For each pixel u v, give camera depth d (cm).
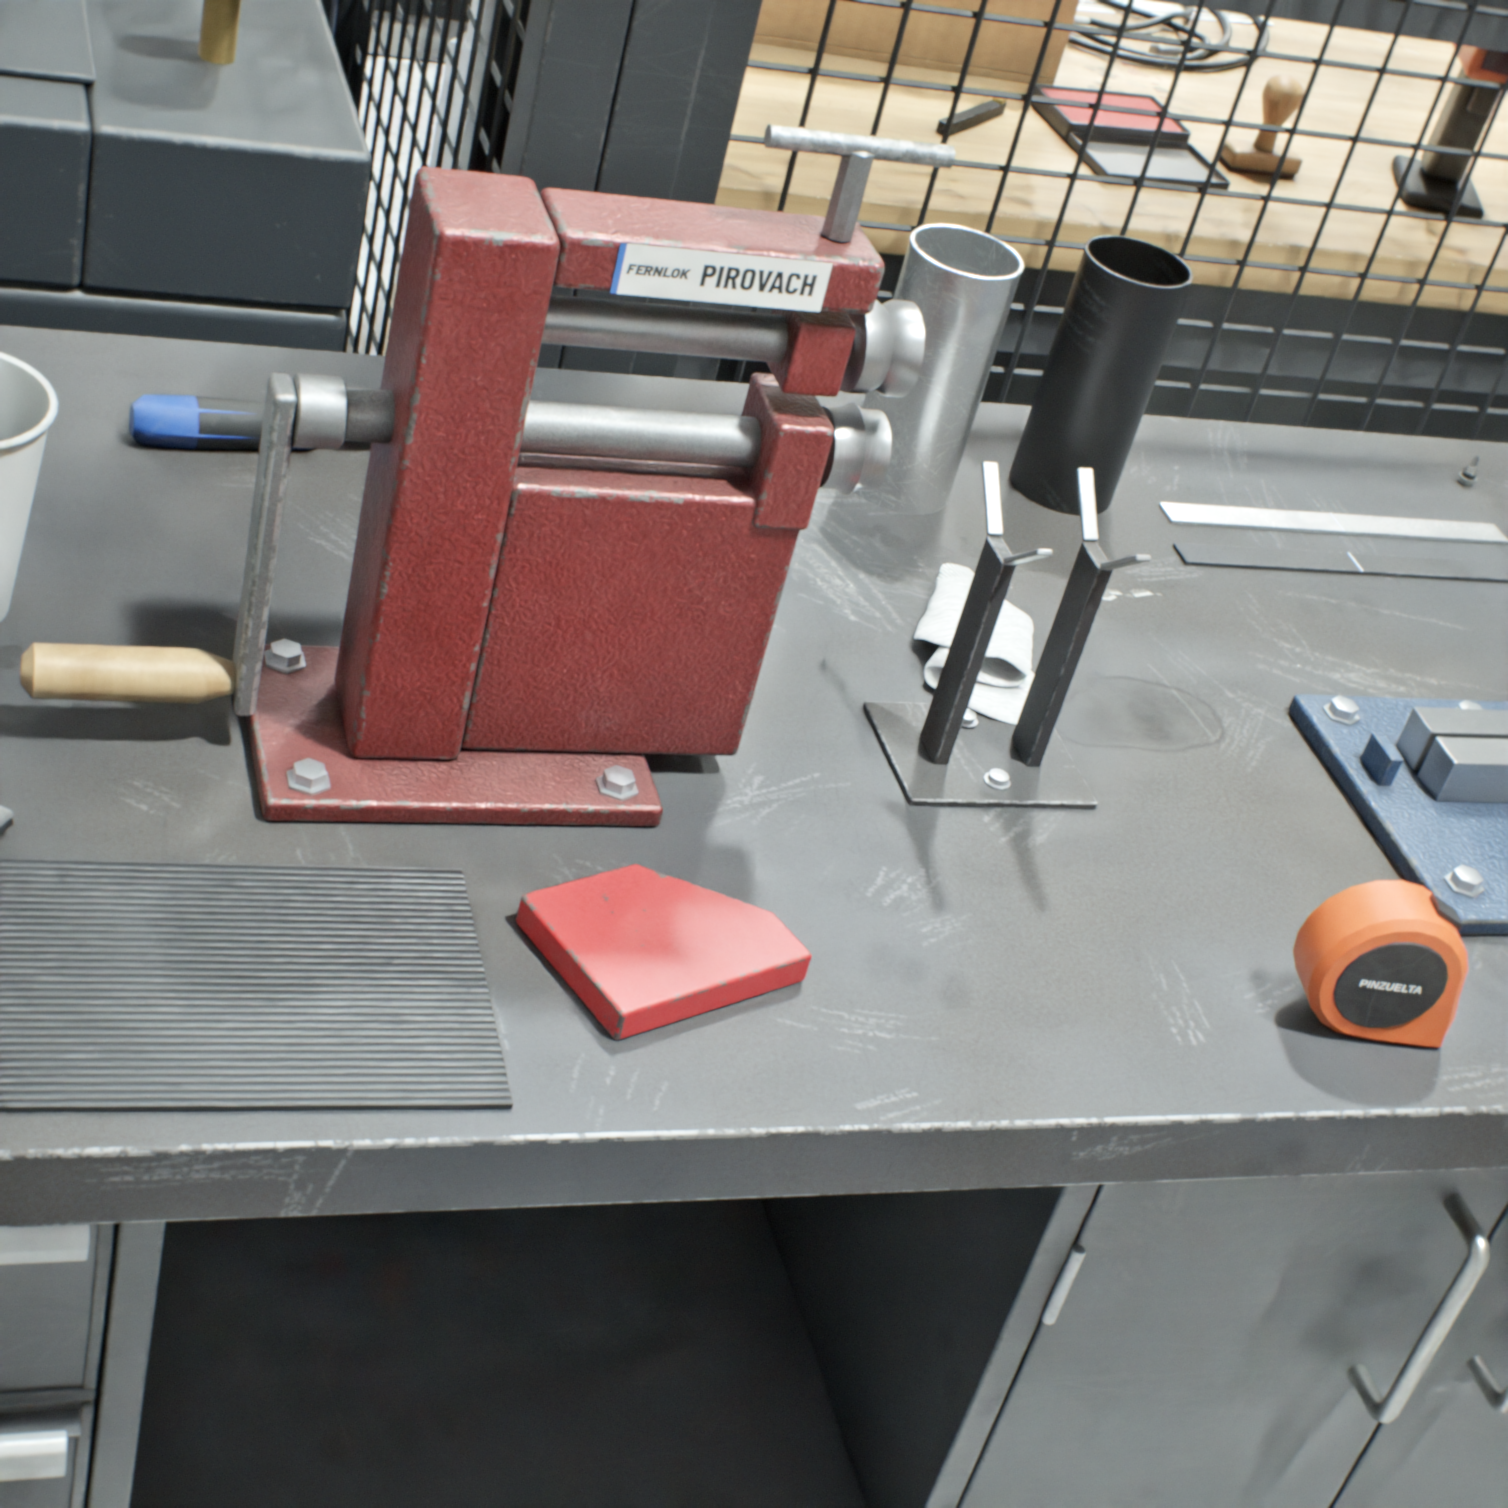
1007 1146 103.0
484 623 106.8
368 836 107.6
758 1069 101.4
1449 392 201.9
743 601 110.6
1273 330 179.6
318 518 127.0
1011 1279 117.4
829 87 187.4
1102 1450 127.0
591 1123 96.7
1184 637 137.4
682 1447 133.6
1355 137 170.5
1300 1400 128.9
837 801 117.6
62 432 128.0
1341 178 172.2
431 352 97.8
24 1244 94.6
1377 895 109.2
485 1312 137.9
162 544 121.9
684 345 103.0
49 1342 101.6
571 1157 96.6
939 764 121.3
